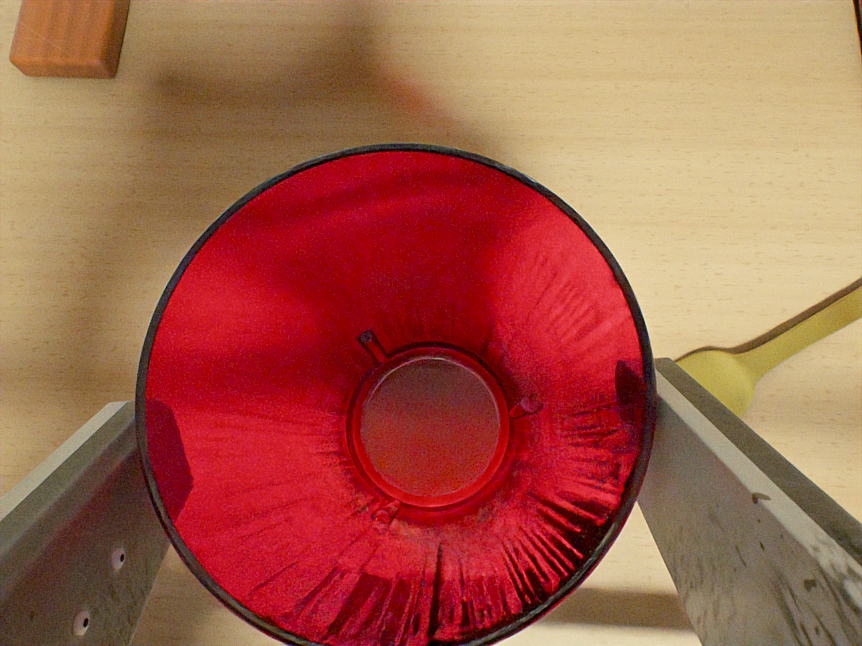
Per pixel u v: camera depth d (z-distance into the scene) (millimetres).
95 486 71
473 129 229
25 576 58
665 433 79
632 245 215
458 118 231
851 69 230
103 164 231
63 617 63
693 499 72
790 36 234
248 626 188
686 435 72
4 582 56
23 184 230
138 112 236
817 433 196
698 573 72
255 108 235
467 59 237
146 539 81
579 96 231
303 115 234
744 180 220
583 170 223
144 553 81
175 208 225
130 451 79
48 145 234
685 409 75
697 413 74
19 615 57
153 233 223
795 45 233
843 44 233
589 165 224
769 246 213
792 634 54
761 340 205
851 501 191
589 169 223
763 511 57
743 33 236
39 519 63
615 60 235
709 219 217
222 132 233
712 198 219
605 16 240
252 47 242
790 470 61
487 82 234
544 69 235
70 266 221
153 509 84
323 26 244
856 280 209
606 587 187
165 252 221
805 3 238
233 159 230
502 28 240
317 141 230
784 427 197
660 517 83
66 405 208
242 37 244
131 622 76
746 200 218
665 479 80
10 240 224
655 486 84
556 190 222
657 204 219
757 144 223
